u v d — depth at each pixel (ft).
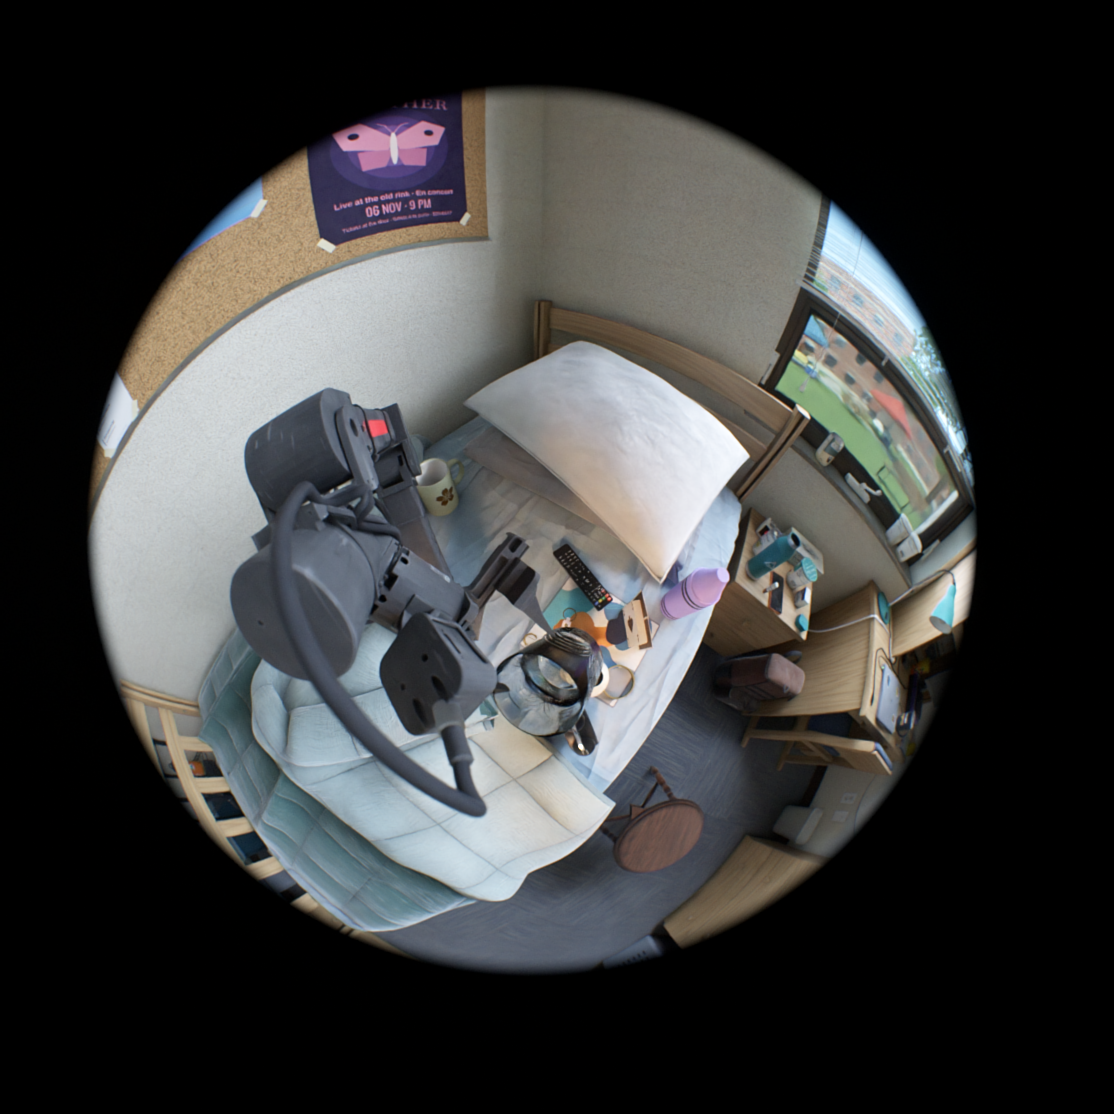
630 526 1.462
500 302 2.295
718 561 1.941
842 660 1.410
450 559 1.962
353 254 0.886
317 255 0.685
